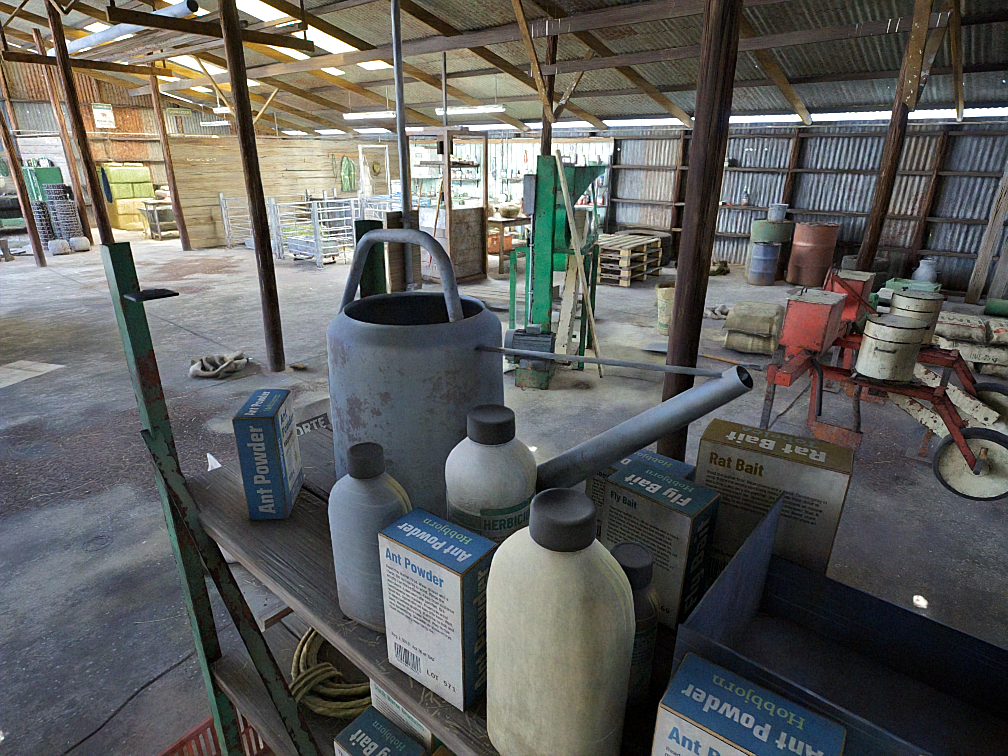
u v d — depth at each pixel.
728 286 8.597
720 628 0.497
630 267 8.403
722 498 0.621
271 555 0.710
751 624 0.601
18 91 12.992
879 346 3.228
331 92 12.303
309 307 7.265
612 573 0.387
